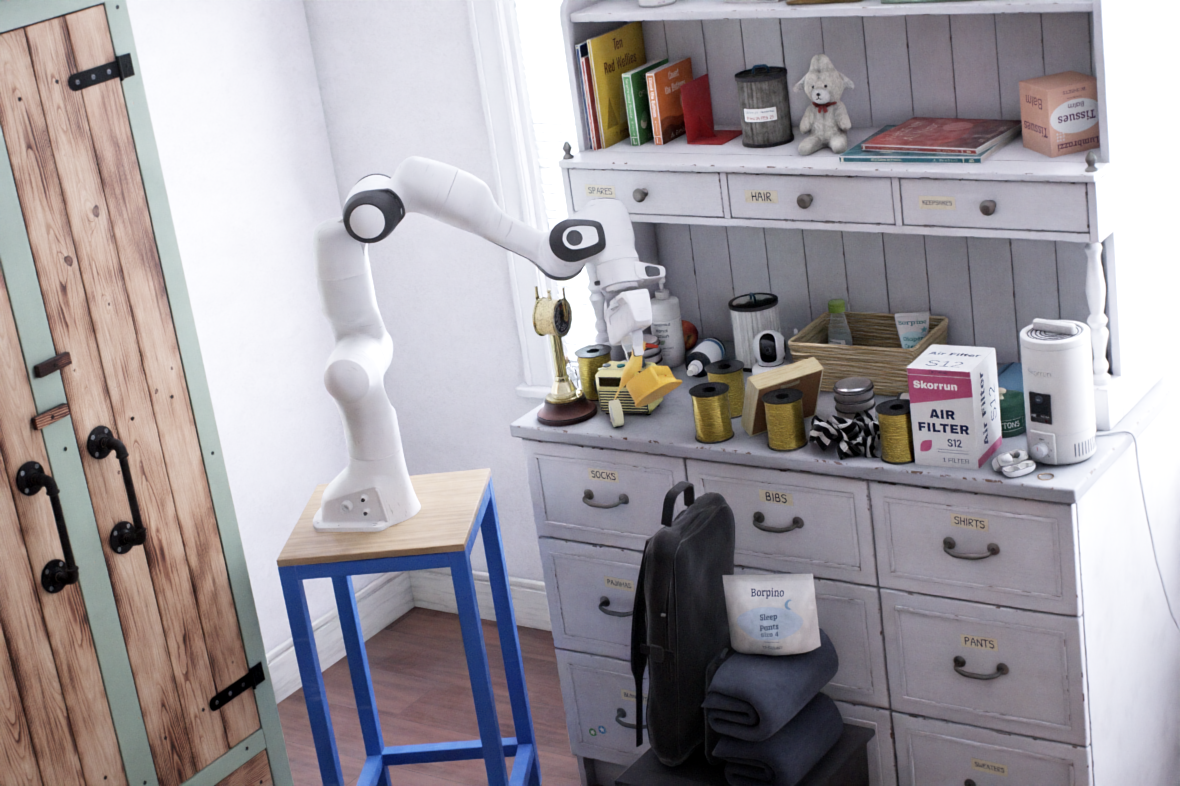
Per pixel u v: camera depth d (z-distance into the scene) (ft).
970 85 13.414
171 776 13.634
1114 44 12.188
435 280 17.190
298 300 17.152
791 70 14.115
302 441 17.337
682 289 15.298
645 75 14.320
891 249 14.184
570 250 13.178
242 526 16.821
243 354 16.666
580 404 14.110
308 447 17.405
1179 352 13.769
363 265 13.351
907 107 13.725
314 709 13.913
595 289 14.575
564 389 14.101
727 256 14.966
